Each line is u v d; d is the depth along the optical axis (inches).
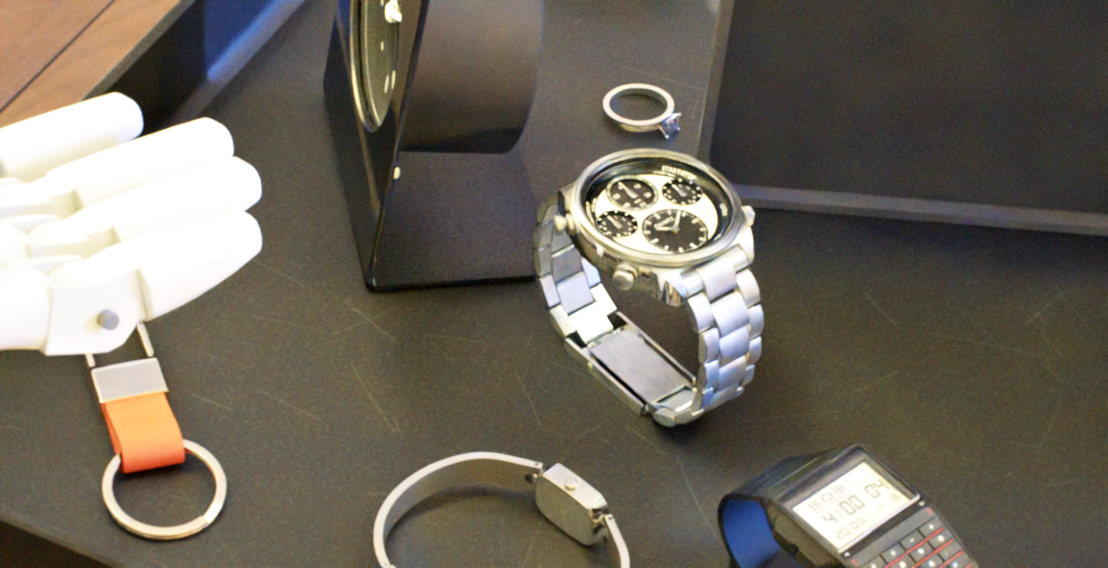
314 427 27.87
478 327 29.15
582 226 27.00
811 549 24.94
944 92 30.04
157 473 27.23
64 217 18.99
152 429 27.19
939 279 30.33
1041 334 29.81
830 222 30.88
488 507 27.27
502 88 28.12
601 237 26.82
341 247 29.88
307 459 27.54
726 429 28.35
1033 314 30.04
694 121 31.99
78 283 17.39
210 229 18.02
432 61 27.79
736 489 26.07
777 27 29.51
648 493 27.59
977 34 29.51
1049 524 27.75
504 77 28.06
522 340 29.06
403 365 28.63
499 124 28.47
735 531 26.50
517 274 29.65
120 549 26.46
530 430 28.10
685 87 32.44
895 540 25.07
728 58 29.81
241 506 27.00
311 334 28.85
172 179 18.89
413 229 30.04
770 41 29.64
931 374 29.21
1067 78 29.87
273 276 29.46
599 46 32.88
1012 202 31.07
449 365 28.69
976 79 29.91
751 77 29.97
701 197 27.60
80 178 19.14
